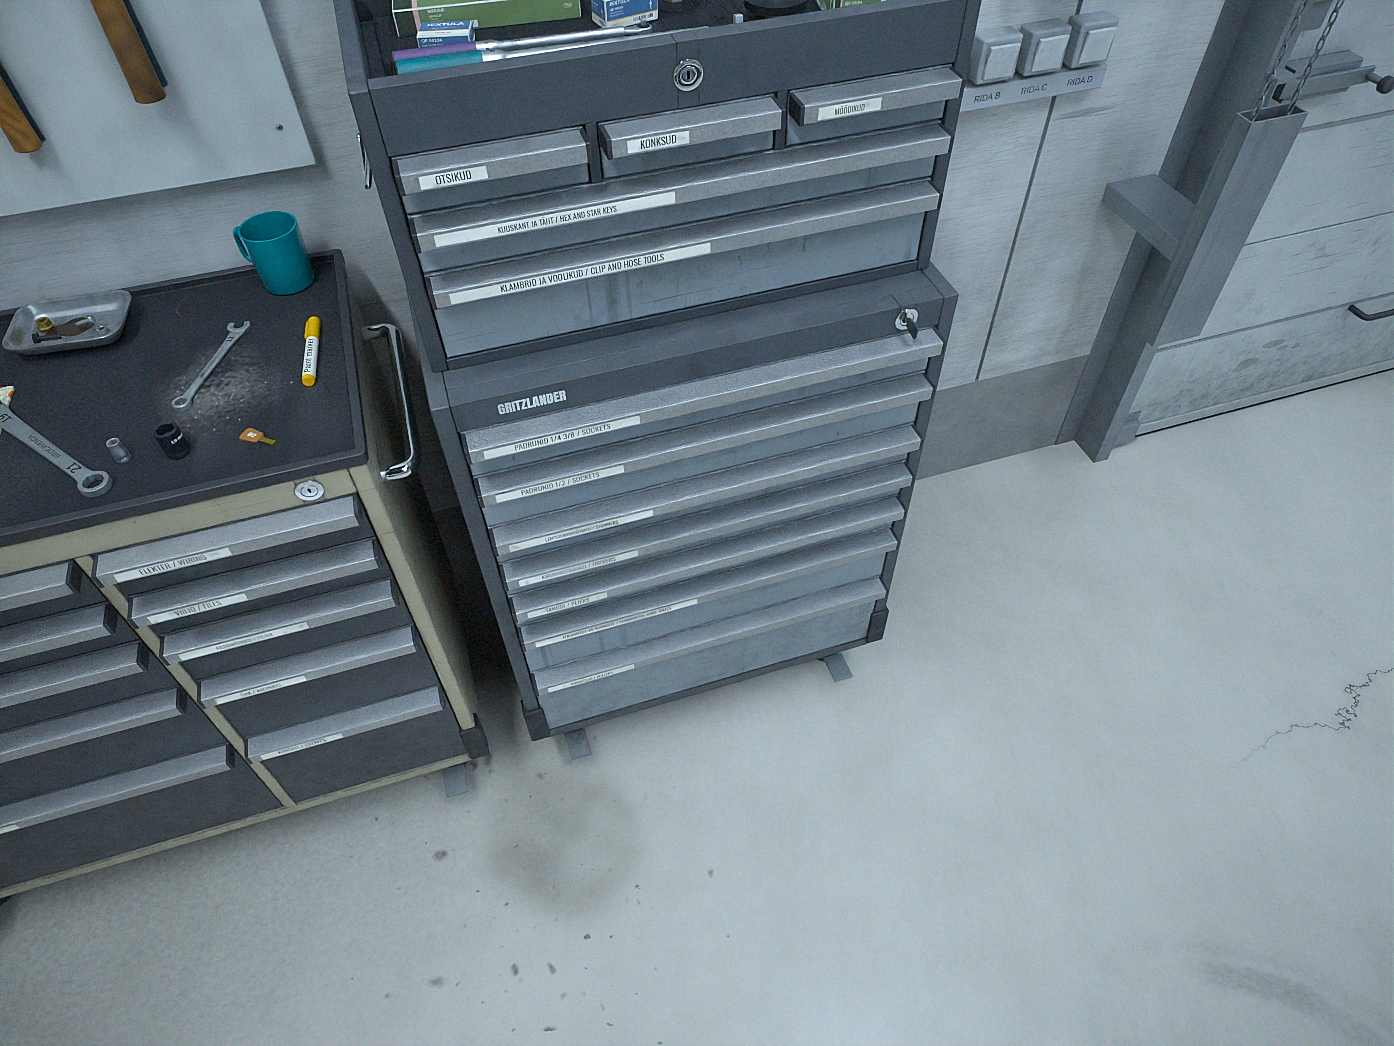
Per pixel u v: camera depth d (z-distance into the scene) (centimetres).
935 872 169.1
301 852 173.9
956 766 182.7
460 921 165.1
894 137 107.9
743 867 170.4
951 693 193.5
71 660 120.2
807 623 171.4
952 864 170.0
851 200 112.7
